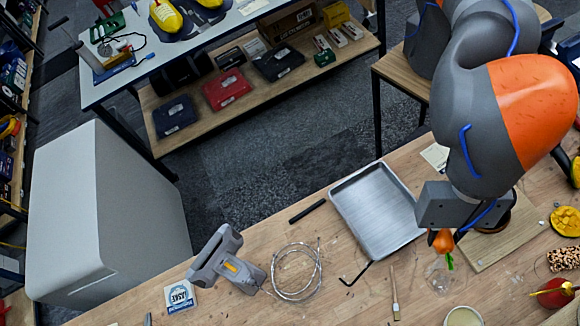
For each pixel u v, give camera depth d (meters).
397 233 0.987
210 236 2.135
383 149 2.168
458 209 0.520
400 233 0.985
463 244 0.913
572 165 0.879
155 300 1.048
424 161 1.080
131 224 1.530
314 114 2.427
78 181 1.413
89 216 1.304
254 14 1.674
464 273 0.892
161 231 1.801
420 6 1.026
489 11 0.432
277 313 0.952
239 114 2.195
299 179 2.195
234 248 0.866
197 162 2.449
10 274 1.960
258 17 1.673
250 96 2.233
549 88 0.326
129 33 1.873
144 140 2.684
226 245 0.835
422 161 1.082
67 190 1.403
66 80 3.435
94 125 1.571
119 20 1.979
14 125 2.854
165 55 1.672
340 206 1.068
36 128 3.148
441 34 1.067
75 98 3.219
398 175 1.077
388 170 1.061
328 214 1.065
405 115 2.257
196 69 2.338
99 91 1.659
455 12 0.512
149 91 2.504
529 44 0.448
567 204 0.909
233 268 0.858
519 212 0.917
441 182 0.524
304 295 0.960
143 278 1.426
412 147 1.114
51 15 4.467
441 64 0.430
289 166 2.260
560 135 0.349
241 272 0.867
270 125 2.466
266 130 2.451
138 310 1.043
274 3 1.685
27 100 3.142
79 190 1.385
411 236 0.973
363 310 0.906
